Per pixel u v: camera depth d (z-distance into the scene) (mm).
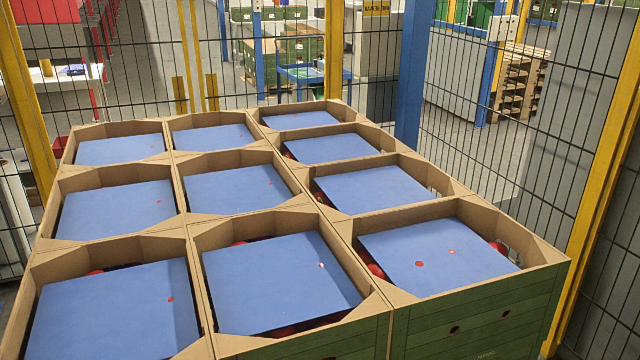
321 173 1297
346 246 928
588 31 1838
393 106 3012
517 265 986
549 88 2060
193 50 9364
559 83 2006
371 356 797
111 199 1176
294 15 8030
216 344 692
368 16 2677
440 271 929
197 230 979
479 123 5237
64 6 4778
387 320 771
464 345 887
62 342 743
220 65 8120
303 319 794
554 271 891
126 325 778
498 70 5002
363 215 1039
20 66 2152
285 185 1256
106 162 1384
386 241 1025
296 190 1189
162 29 11926
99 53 6731
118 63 8189
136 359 713
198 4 17956
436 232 1060
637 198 1756
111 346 736
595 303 1945
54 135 4931
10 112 5625
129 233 965
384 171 1326
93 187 1269
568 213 2071
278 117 1782
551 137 2092
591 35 1828
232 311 810
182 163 1304
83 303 826
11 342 708
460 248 1003
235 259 949
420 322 806
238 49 7881
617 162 1739
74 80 3514
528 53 5426
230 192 1216
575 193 2018
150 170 1299
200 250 982
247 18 7763
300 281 886
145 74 7462
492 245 1021
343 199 1172
